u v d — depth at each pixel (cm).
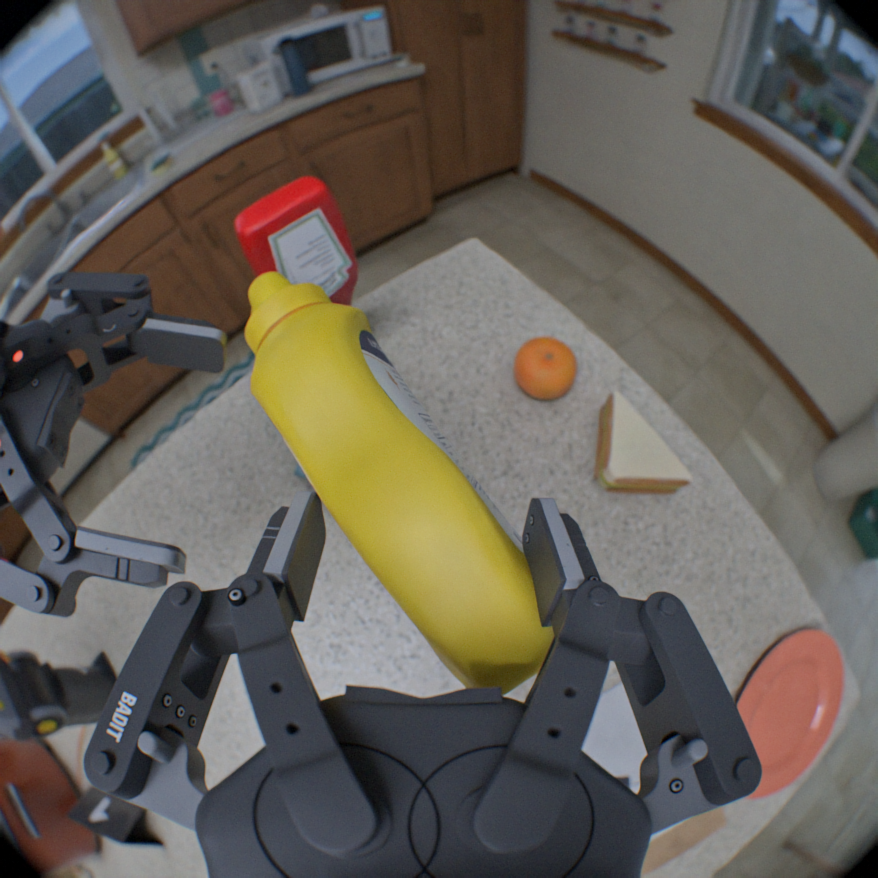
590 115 132.0
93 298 11.3
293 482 36.8
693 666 6.4
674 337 147.0
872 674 73.4
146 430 150.1
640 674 8.2
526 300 43.2
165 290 113.8
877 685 69.5
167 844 19.3
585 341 40.5
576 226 177.6
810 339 110.0
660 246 158.5
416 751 5.3
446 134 147.0
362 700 6.3
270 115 85.8
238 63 91.1
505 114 151.3
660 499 33.3
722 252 128.7
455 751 5.4
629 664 8.6
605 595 8.3
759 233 105.2
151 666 5.7
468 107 138.0
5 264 75.8
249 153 95.1
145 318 12.1
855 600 91.6
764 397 132.9
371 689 6.5
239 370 156.2
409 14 82.4
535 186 194.7
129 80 64.9
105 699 25.2
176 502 36.8
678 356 143.2
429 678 29.1
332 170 121.5
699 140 98.7
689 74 77.1
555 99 138.6
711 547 30.9
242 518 35.7
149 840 18.8
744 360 140.6
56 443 9.1
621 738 24.9
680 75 80.5
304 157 109.6
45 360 8.8
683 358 142.7
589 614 8.0
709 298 150.9
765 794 17.5
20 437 7.7
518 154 180.5
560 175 179.2
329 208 24.3
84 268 81.5
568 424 36.9
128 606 32.3
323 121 101.1
